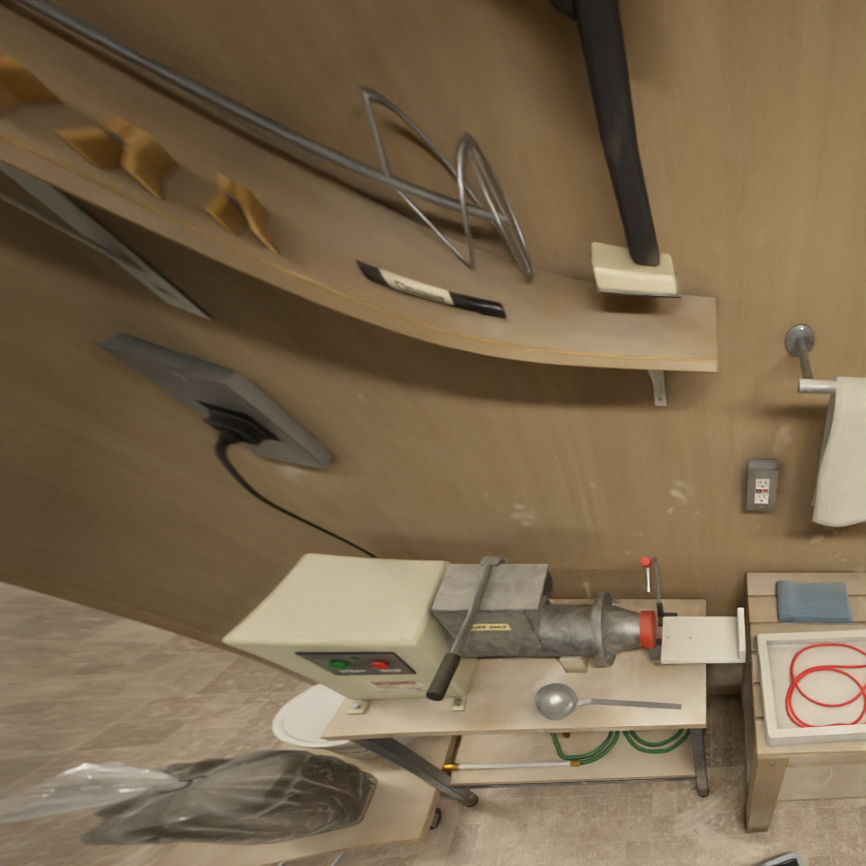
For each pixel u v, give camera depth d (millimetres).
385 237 784
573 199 786
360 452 1090
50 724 1904
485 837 1730
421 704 1274
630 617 1253
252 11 762
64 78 754
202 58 790
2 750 1866
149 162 717
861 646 1316
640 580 1473
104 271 945
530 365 944
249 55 779
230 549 1321
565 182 778
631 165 671
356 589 1132
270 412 1022
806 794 1810
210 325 963
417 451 1081
